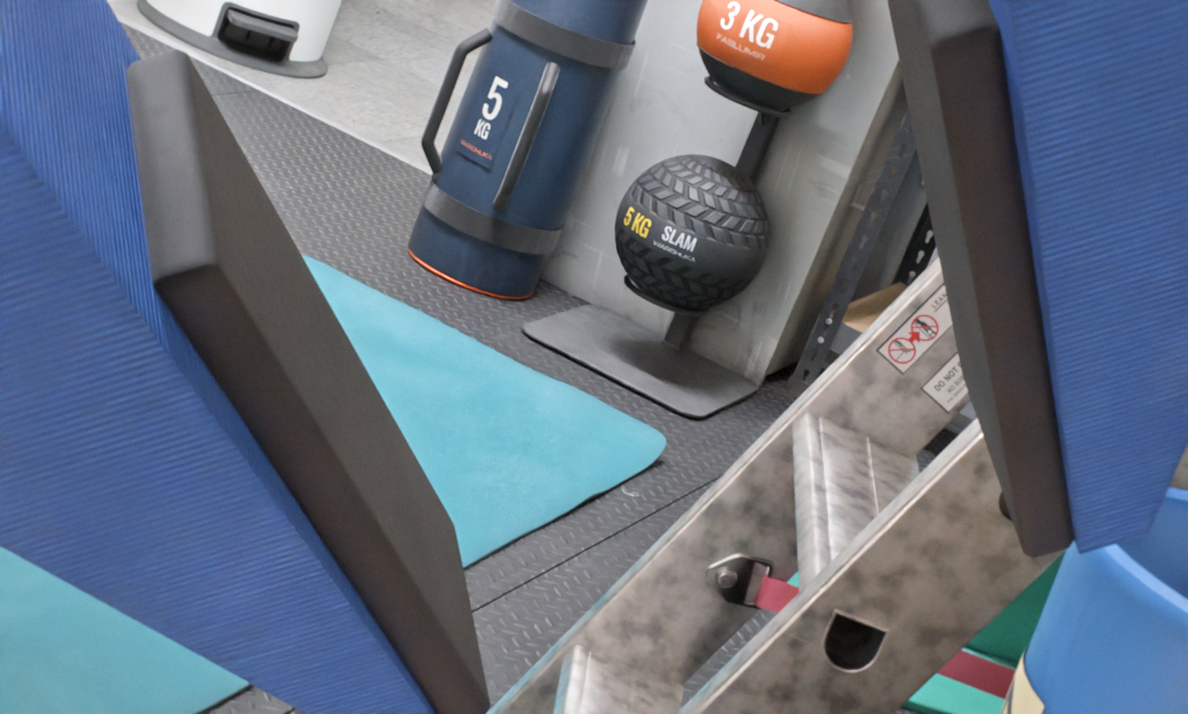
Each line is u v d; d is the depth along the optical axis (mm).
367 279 3719
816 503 1747
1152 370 88
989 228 81
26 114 67
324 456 84
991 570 1556
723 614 1993
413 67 5167
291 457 84
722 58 3616
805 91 3630
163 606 87
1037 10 69
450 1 5982
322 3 4733
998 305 84
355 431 89
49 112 70
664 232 3662
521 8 3758
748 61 3593
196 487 81
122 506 81
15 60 68
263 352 79
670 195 3671
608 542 3092
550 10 3742
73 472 79
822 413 1946
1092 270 81
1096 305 83
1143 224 80
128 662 2333
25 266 70
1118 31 71
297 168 4138
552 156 3806
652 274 3694
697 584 1988
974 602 1562
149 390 76
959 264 87
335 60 4965
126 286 72
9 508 80
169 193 77
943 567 1557
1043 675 370
